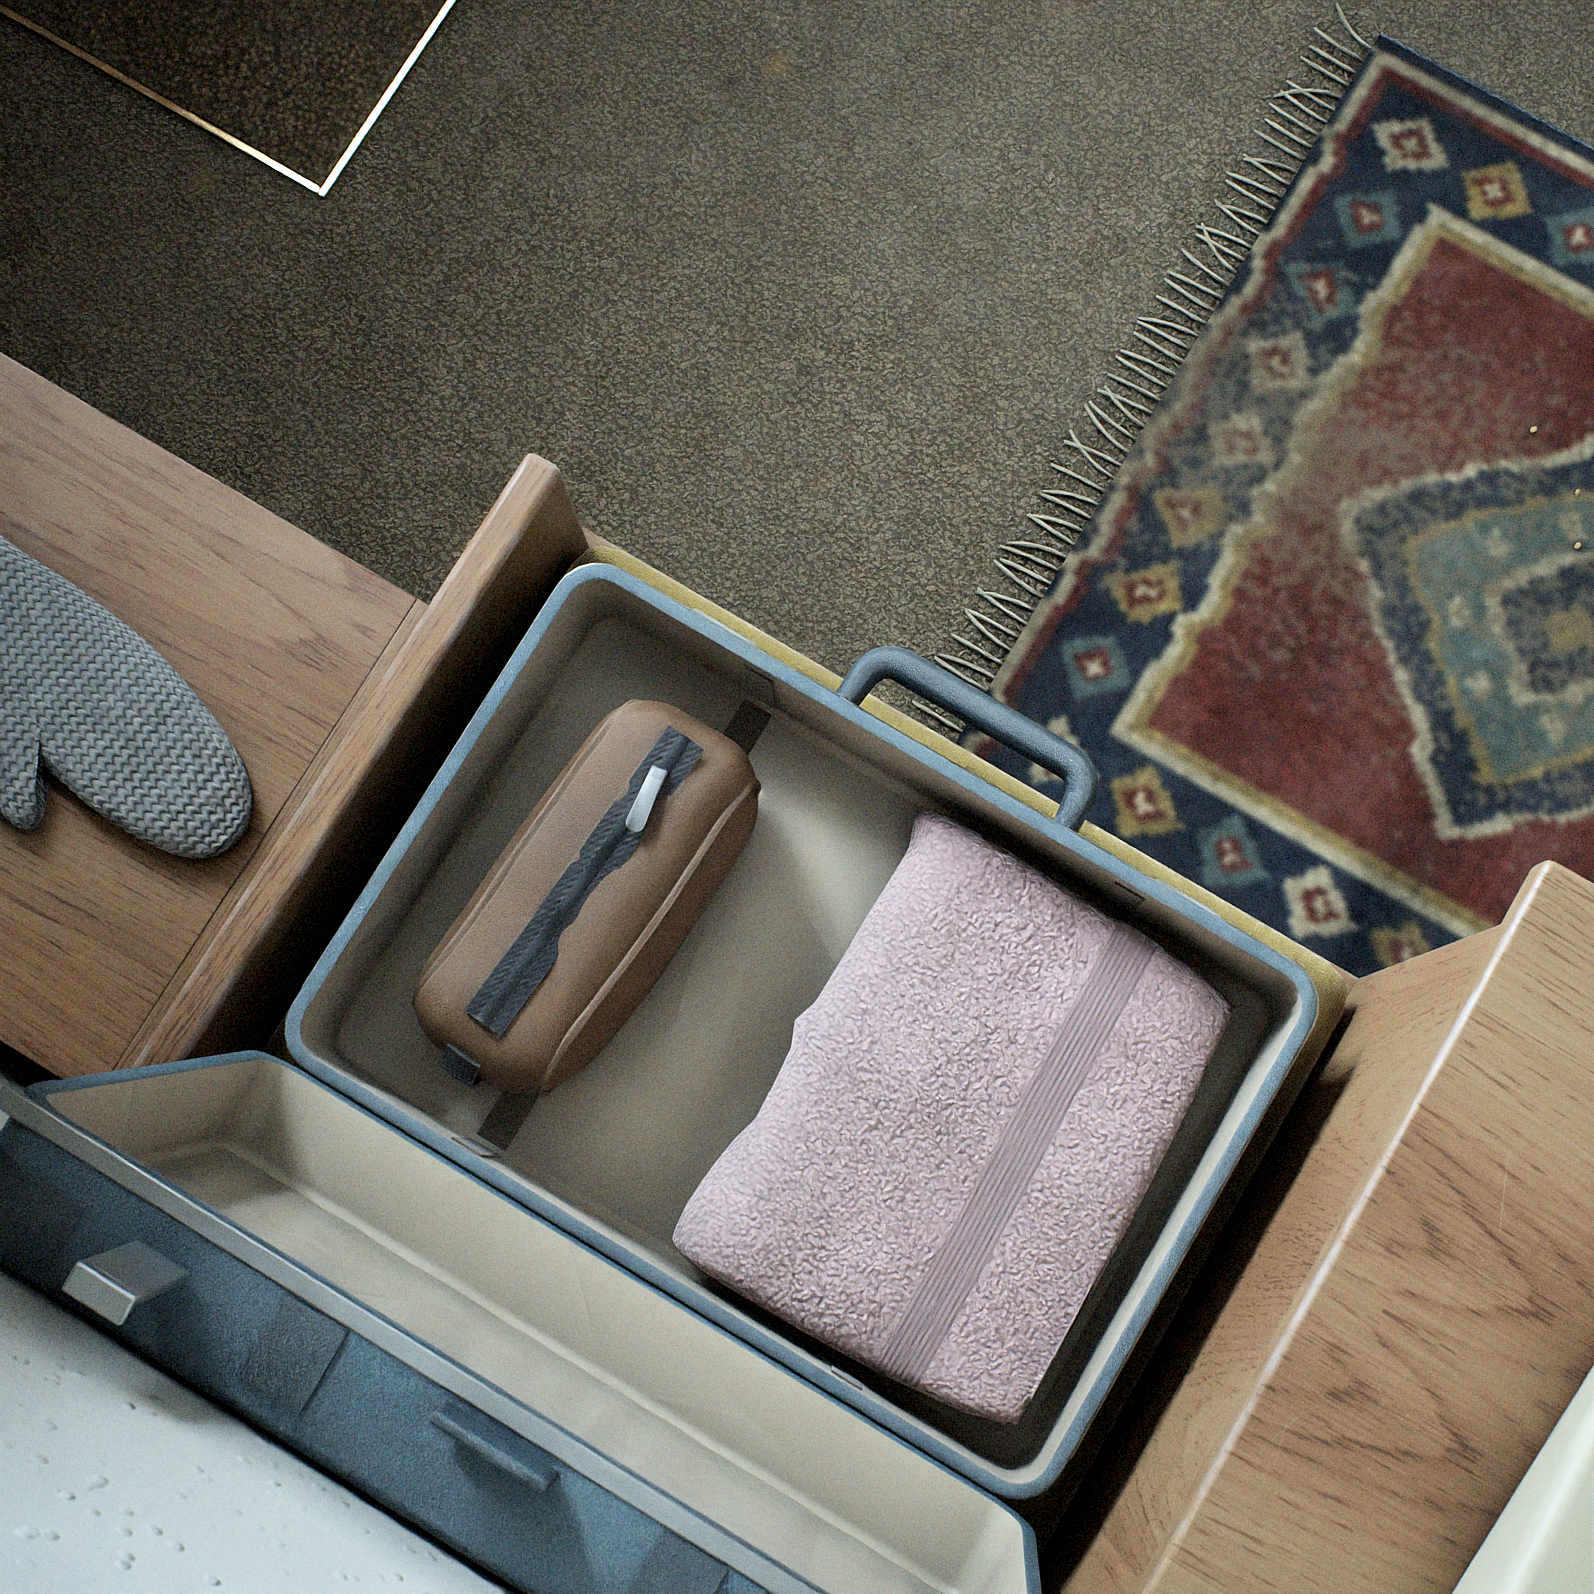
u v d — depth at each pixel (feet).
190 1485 2.094
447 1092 3.554
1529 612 5.151
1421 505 5.194
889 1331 3.338
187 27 5.403
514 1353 3.075
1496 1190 2.692
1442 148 5.338
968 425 5.247
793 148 5.361
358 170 5.356
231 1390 2.399
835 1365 3.393
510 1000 3.306
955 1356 3.332
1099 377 5.265
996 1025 3.410
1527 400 5.234
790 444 5.241
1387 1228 2.685
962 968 3.421
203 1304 2.407
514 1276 3.250
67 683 3.615
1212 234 5.322
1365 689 5.123
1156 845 5.066
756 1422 3.214
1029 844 3.512
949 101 5.380
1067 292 5.299
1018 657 5.138
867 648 5.160
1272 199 5.336
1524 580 5.163
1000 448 5.237
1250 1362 2.953
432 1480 2.379
